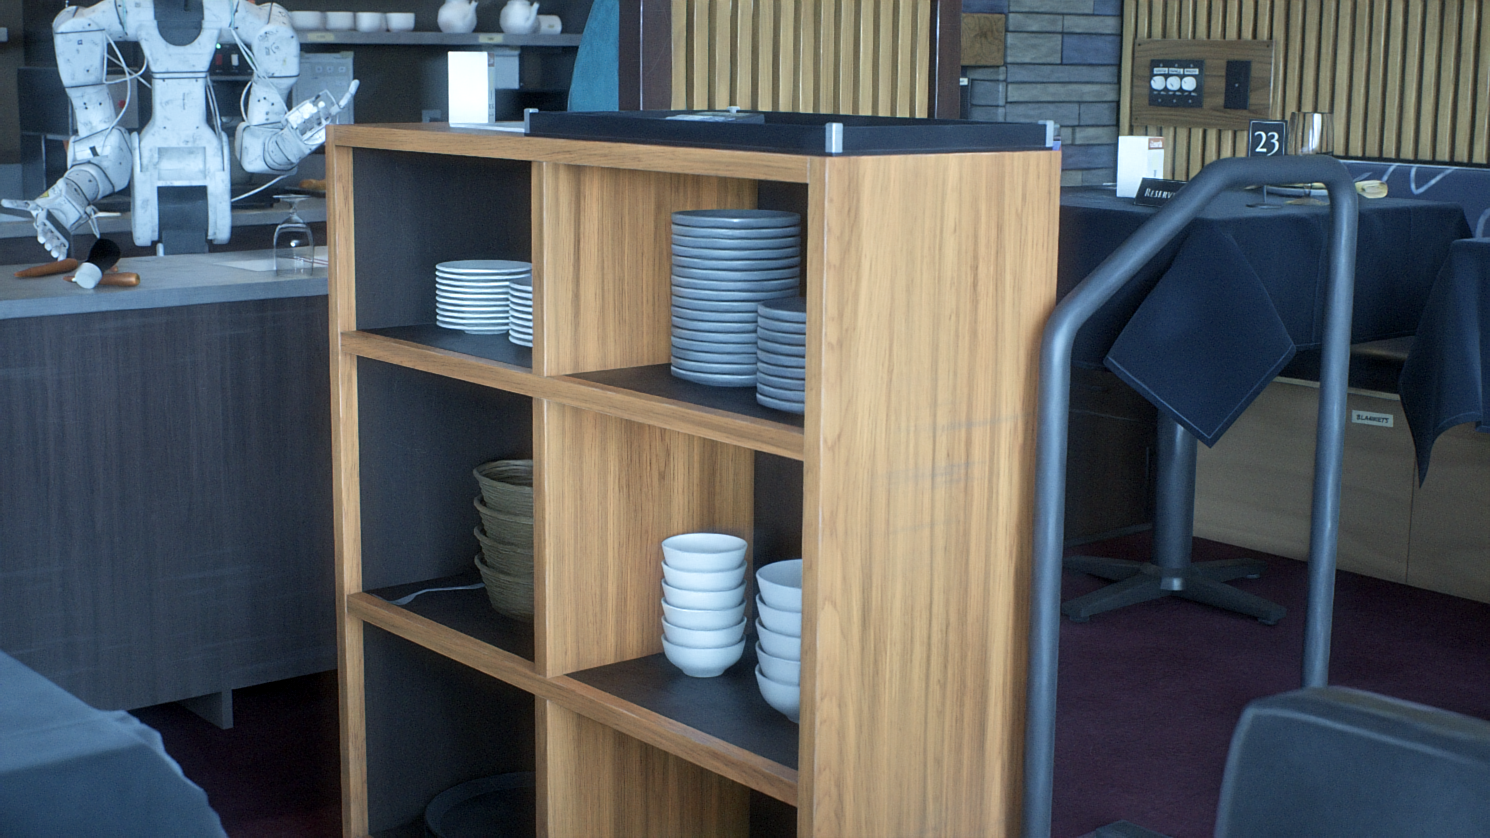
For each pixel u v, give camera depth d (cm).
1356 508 404.2
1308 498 412.8
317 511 418.4
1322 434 281.4
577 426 273.1
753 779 243.3
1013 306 244.0
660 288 278.7
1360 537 404.2
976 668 249.2
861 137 224.8
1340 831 131.5
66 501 383.5
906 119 262.3
